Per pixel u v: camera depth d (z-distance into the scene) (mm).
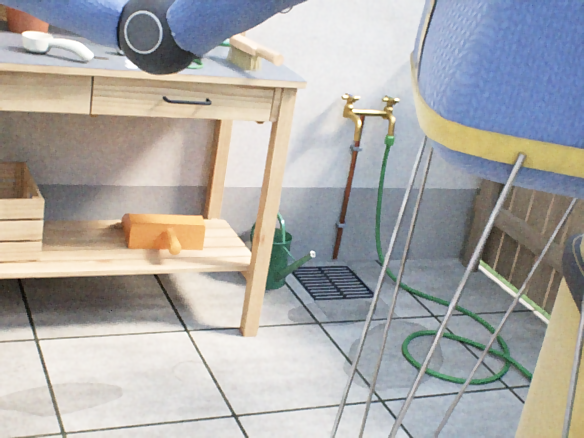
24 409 2308
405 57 3242
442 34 835
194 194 3132
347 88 3201
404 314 3159
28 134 2826
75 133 2883
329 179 3324
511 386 2823
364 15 3112
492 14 756
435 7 876
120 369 2549
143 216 2783
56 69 2252
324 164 3289
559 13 740
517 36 751
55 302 2835
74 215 2991
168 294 3008
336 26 3088
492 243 3584
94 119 2889
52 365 2511
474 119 785
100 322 2768
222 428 2373
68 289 2926
